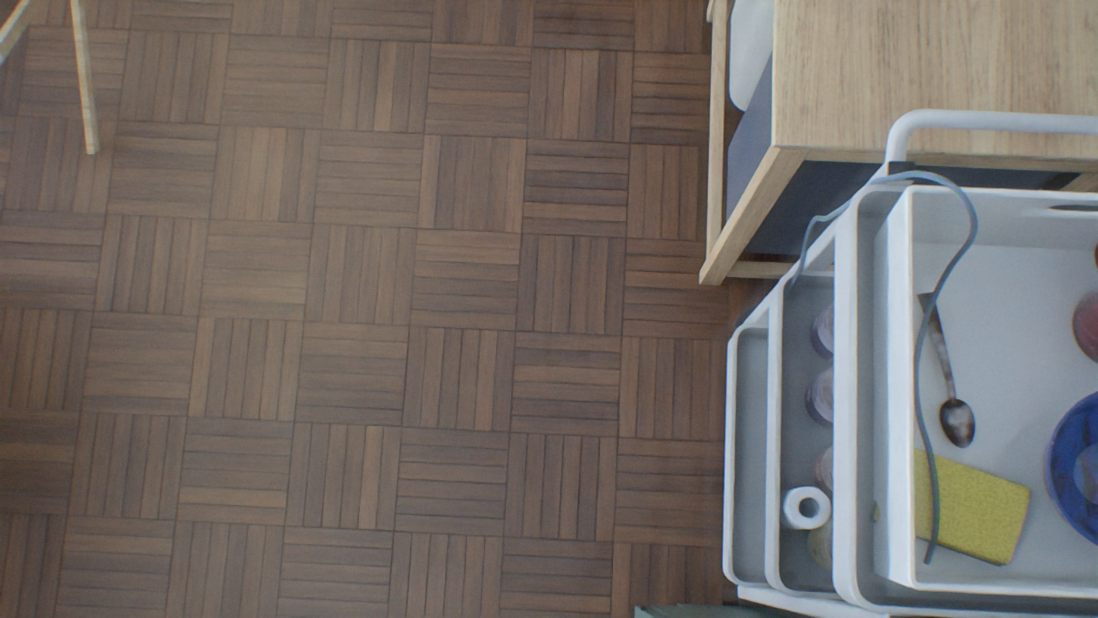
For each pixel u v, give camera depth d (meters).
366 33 1.870
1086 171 1.198
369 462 1.739
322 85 1.853
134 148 1.835
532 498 1.727
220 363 1.769
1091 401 0.978
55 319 1.783
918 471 0.994
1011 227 1.009
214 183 1.823
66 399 1.760
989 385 1.034
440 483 1.732
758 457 1.658
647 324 1.776
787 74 1.180
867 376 1.040
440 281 1.791
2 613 1.700
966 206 0.933
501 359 1.767
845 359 1.001
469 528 1.719
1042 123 0.995
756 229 1.471
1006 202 0.953
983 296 1.049
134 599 1.703
